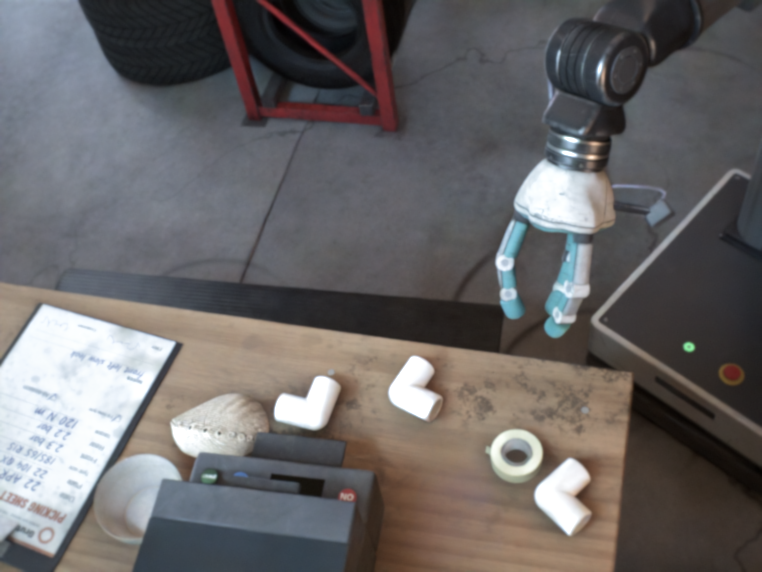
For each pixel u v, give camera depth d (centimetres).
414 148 255.6
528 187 84.3
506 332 214.2
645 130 248.9
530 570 90.0
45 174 268.9
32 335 116.1
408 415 102.7
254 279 233.8
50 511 100.2
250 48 259.3
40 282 242.5
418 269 229.0
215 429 101.6
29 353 114.4
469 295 222.1
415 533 94.0
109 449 104.3
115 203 257.4
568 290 84.0
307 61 258.9
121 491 99.2
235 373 109.2
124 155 269.4
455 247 231.9
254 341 111.7
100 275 240.6
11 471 104.0
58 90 293.3
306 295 227.8
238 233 244.2
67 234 252.3
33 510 100.6
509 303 89.4
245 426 101.7
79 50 305.5
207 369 110.0
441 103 265.7
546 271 223.6
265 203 249.8
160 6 255.7
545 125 254.8
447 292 223.5
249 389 107.5
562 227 82.2
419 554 92.6
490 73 271.2
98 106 285.3
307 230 241.8
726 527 178.5
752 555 174.3
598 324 182.6
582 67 77.4
